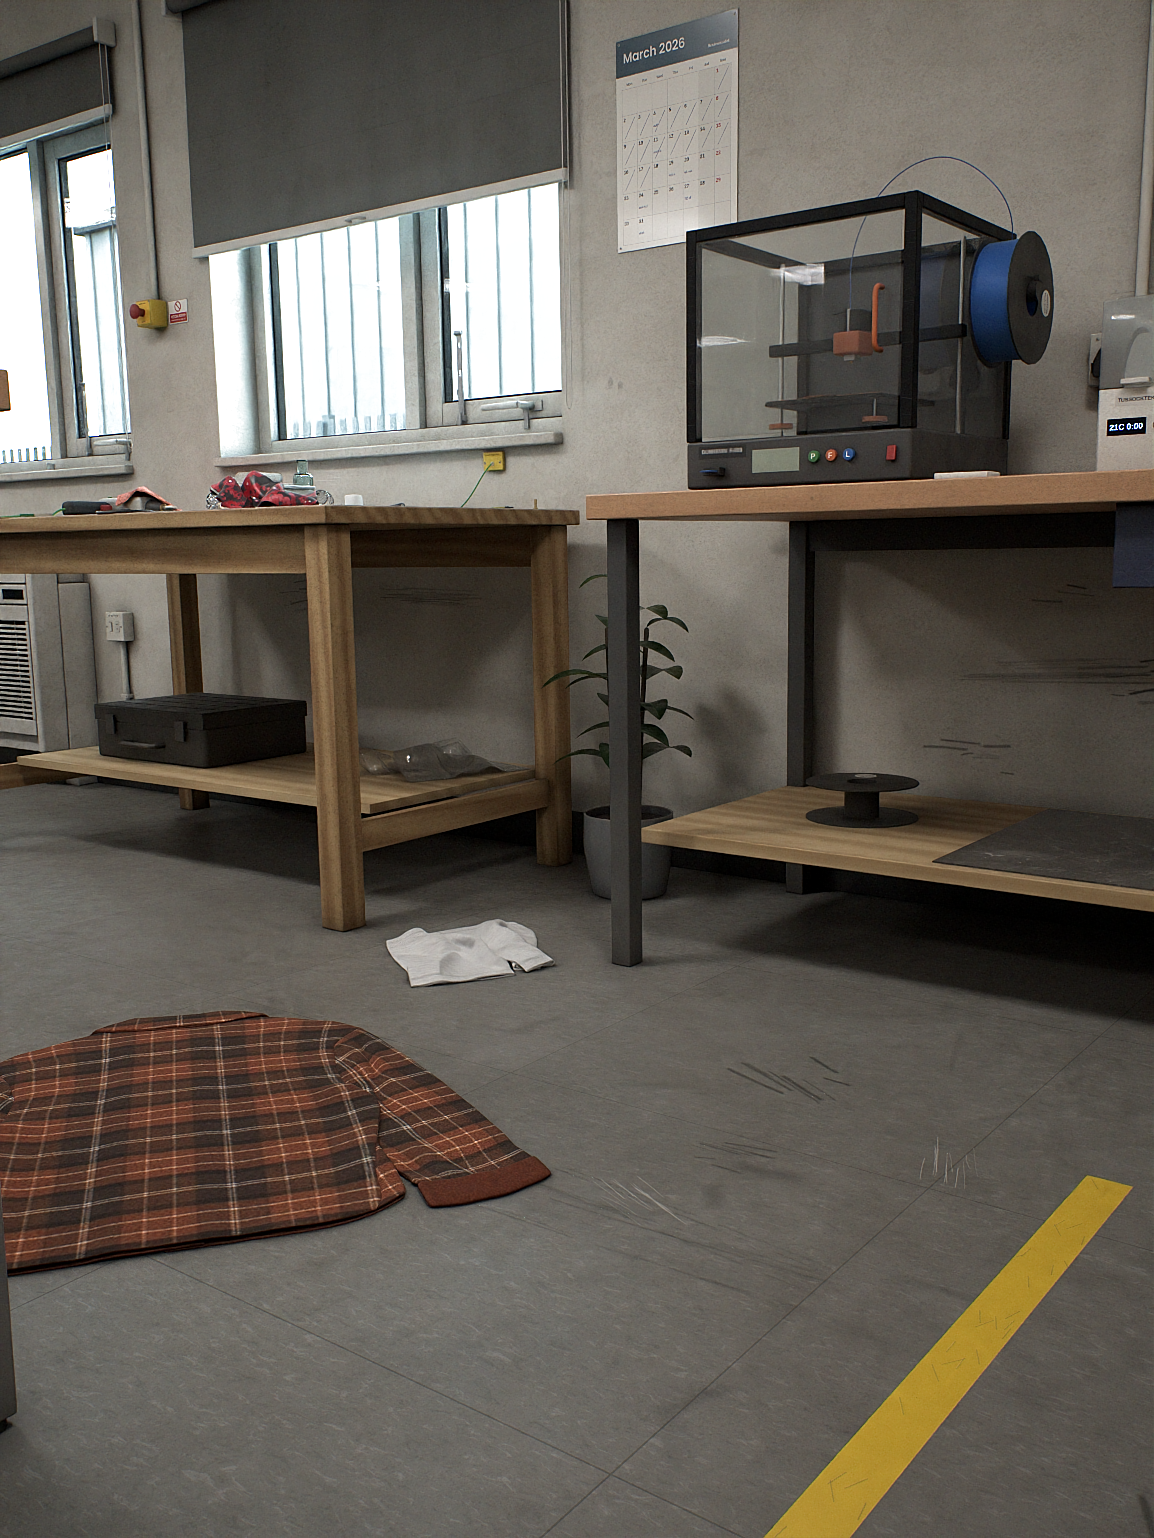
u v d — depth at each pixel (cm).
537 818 321.3
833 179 273.9
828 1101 183.2
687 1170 163.6
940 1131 173.5
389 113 337.2
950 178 260.3
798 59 275.1
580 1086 189.5
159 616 419.3
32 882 313.6
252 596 393.0
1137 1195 156.1
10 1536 105.3
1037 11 247.5
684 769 313.1
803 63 274.6
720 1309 134.0
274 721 343.5
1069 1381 122.1
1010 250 217.8
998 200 255.6
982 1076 191.1
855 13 267.1
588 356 313.9
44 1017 221.9
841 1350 127.0
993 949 250.2
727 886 299.2
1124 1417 117.1
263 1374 124.8
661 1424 116.8
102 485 427.4
